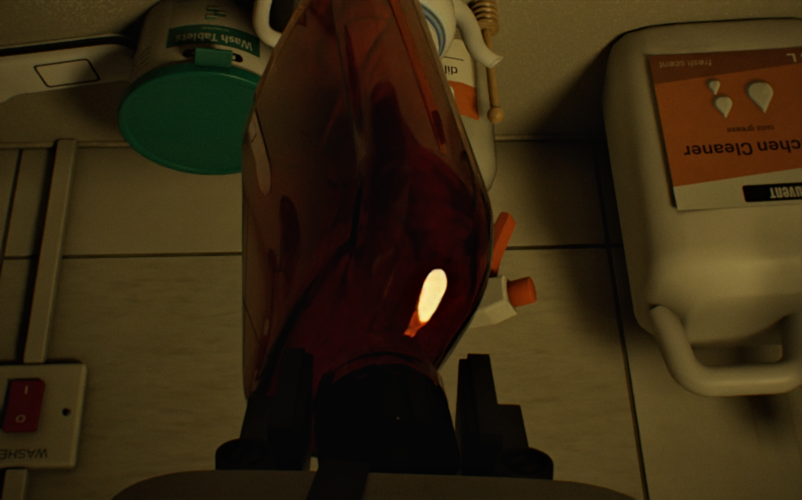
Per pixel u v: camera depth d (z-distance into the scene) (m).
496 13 0.886
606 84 0.956
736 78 0.885
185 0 0.867
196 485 0.204
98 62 0.908
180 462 0.874
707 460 0.883
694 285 0.811
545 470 0.239
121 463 0.873
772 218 0.817
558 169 1.027
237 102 0.850
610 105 0.941
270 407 0.269
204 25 0.850
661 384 0.917
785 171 0.837
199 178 1.014
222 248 0.976
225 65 0.821
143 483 0.205
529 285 0.779
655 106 0.879
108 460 0.874
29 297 0.947
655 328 0.838
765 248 0.805
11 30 0.903
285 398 0.257
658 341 0.835
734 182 0.834
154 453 0.878
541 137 1.040
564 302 0.955
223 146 0.894
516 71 0.966
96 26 0.903
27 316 0.938
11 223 0.985
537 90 0.988
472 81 0.869
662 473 0.877
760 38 0.906
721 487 0.872
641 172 0.860
